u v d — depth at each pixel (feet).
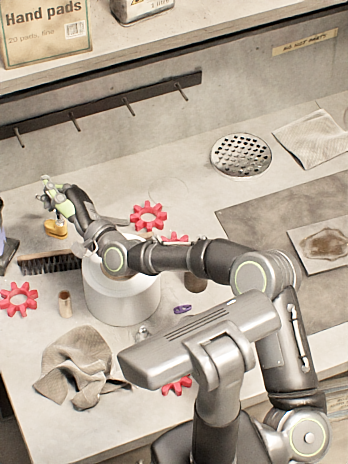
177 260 5.784
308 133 7.850
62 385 6.477
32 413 6.404
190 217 7.376
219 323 4.432
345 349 6.723
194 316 4.567
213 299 6.947
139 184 7.558
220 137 7.858
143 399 6.476
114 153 7.655
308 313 6.874
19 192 7.494
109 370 6.529
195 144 7.810
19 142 6.945
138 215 7.287
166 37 6.148
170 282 7.027
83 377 6.343
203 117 7.746
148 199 7.473
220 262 5.537
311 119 7.963
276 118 7.990
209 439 4.712
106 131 7.442
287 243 7.230
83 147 7.473
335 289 6.997
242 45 7.329
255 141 7.831
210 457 4.848
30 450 6.251
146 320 6.836
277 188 7.555
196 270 5.671
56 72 6.009
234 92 7.673
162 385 4.290
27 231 7.276
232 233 7.277
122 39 6.207
